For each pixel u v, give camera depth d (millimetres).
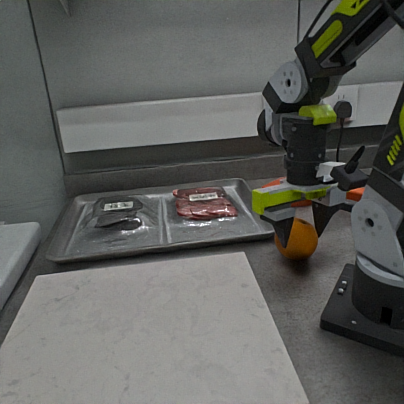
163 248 654
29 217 967
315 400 378
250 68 888
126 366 433
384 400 374
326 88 512
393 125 384
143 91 880
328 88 525
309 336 459
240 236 657
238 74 890
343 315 466
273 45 874
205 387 400
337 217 746
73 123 850
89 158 926
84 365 438
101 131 864
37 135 891
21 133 885
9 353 463
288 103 540
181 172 941
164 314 511
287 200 552
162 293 554
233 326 482
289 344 449
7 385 419
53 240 686
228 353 441
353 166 476
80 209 860
